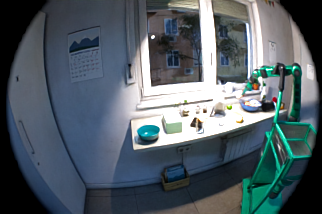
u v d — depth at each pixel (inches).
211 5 46.04
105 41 39.79
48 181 27.12
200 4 44.48
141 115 50.87
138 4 40.30
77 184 47.02
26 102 24.69
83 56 39.32
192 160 64.10
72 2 30.86
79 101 43.88
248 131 62.37
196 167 66.63
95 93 44.52
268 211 28.26
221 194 52.11
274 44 54.63
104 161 53.75
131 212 46.59
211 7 46.38
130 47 42.44
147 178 61.88
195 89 55.83
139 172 59.53
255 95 61.13
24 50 21.37
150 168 60.02
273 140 31.76
